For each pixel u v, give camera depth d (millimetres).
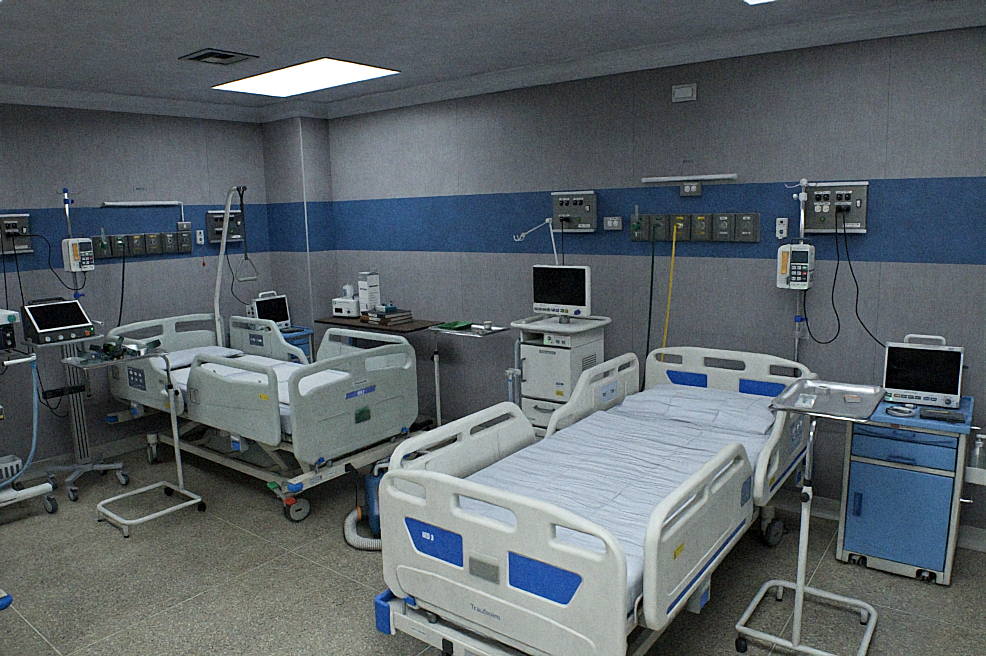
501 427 2863
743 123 3690
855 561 3176
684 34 3603
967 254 3147
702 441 2965
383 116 5299
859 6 3079
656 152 4015
